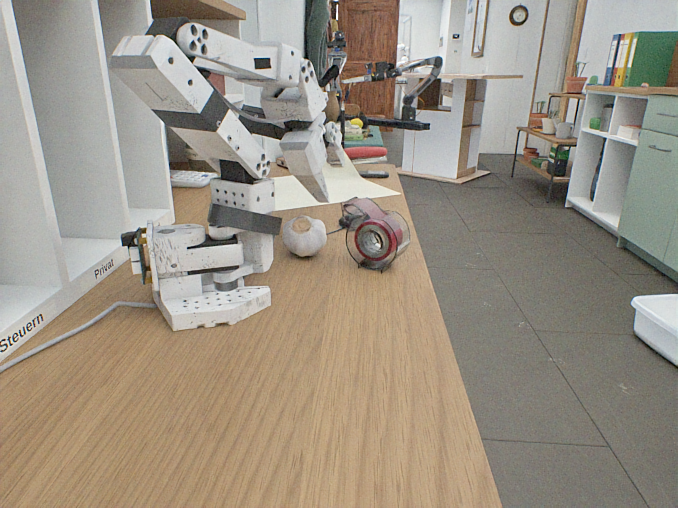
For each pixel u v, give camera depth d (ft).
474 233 9.571
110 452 0.875
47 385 1.057
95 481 0.814
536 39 17.175
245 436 0.916
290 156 1.577
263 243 1.426
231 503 0.775
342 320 1.340
